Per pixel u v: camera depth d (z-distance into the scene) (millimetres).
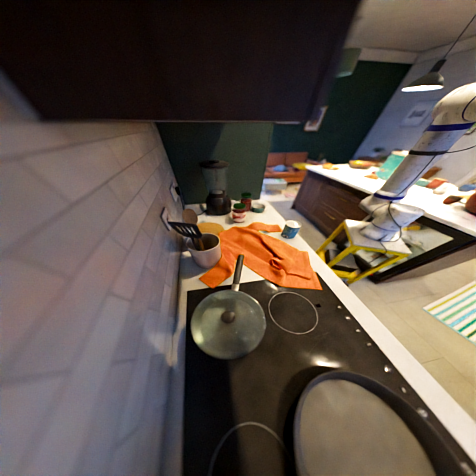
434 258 1023
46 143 163
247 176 965
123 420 194
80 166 203
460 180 2458
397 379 341
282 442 273
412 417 280
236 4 120
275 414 299
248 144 806
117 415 187
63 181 174
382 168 1565
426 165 721
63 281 153
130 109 160
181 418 298
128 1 112
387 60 2633
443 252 953
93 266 193
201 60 140
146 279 322
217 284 538
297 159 3641
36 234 138
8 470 98
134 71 139
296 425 266
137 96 153
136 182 363
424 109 2698
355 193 1487
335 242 1920
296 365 360
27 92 139
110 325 203
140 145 434
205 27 126
